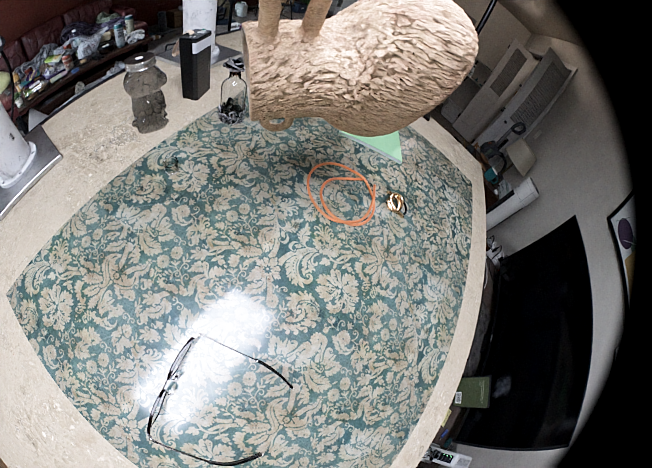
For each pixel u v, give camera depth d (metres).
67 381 0.214
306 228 0.364
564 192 0.468
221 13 2.870
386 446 0.223
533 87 0.661
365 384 0.270
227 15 3.184
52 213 0.314
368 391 0.265
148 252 0.314
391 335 0.305
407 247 0.378
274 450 0.219
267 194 0.382
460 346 0.305
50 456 0.143
